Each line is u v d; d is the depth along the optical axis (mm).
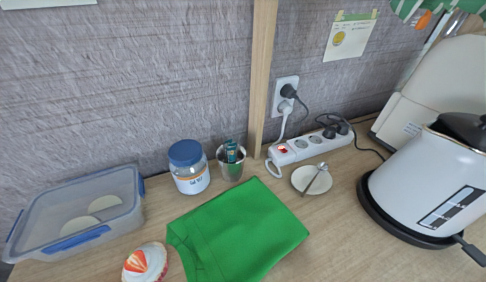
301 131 622
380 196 354
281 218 353
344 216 373
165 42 304
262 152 528
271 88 453
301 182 434
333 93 560
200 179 383
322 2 366
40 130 314
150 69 321
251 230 337
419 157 288
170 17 285
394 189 327
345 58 483
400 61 591
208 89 388
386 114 509
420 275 294
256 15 304
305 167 459
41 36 244
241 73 395
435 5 239
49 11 233
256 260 303
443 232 301
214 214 367
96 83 302
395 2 242
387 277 292
